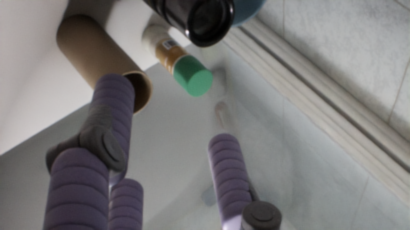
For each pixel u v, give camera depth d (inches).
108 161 4.11
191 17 12.11
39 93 15.48
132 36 16.36
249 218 5.31
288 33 27.52
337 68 25.56
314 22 24.66
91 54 13.32
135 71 13.03
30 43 13.95
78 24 13.95
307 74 26.76
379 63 22.35
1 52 13.56
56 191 3.64
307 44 26.56
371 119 24.97
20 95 15.04
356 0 20.90
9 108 15.11
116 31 15.74
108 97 5.14
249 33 28.94
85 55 13.42
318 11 23.77
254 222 5.27
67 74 15.69
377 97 24.18
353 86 25.36
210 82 16.06
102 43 13.52
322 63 26.50
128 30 16.05
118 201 6.57
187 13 12.01
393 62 21.48
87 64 13.36
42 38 14.09
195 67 15.34
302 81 27.15
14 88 14.70
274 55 28.02
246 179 6.01
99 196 3.77
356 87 25.18
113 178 4.66
